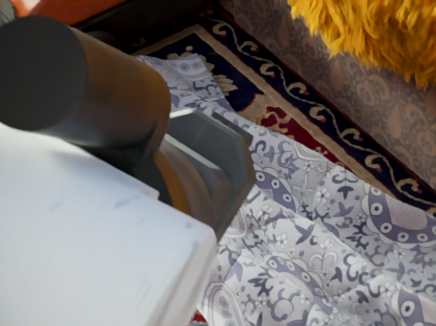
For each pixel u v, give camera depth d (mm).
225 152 524
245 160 526
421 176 1651
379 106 1660
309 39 1740
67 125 330
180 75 1844
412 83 1563
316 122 1808
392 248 1587
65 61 324
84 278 319
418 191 1700
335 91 1745
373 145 1769
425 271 1563
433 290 1540
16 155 340
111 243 323
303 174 1631
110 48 361
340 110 1826
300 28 1747
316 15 1552
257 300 1486
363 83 1668
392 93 1616
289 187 1645
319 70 1757
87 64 322
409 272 1564
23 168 336
